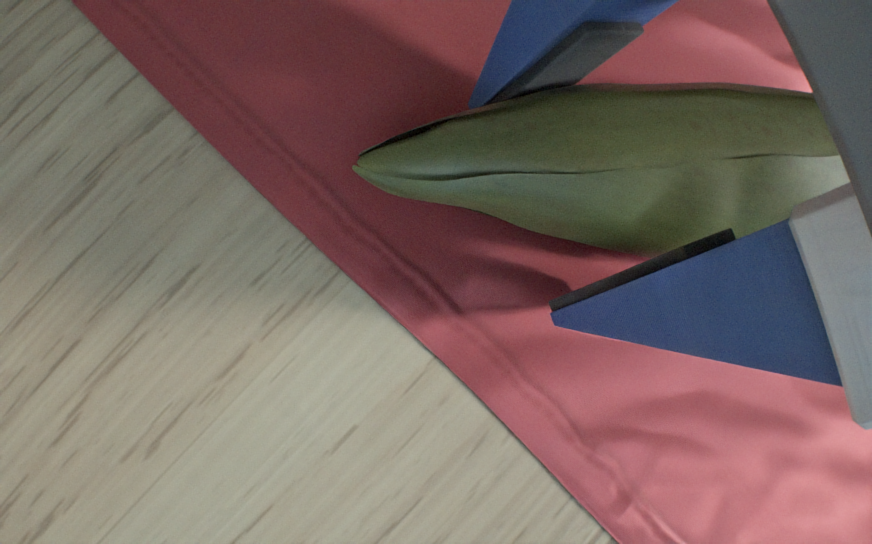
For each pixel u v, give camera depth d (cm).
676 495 12.4
